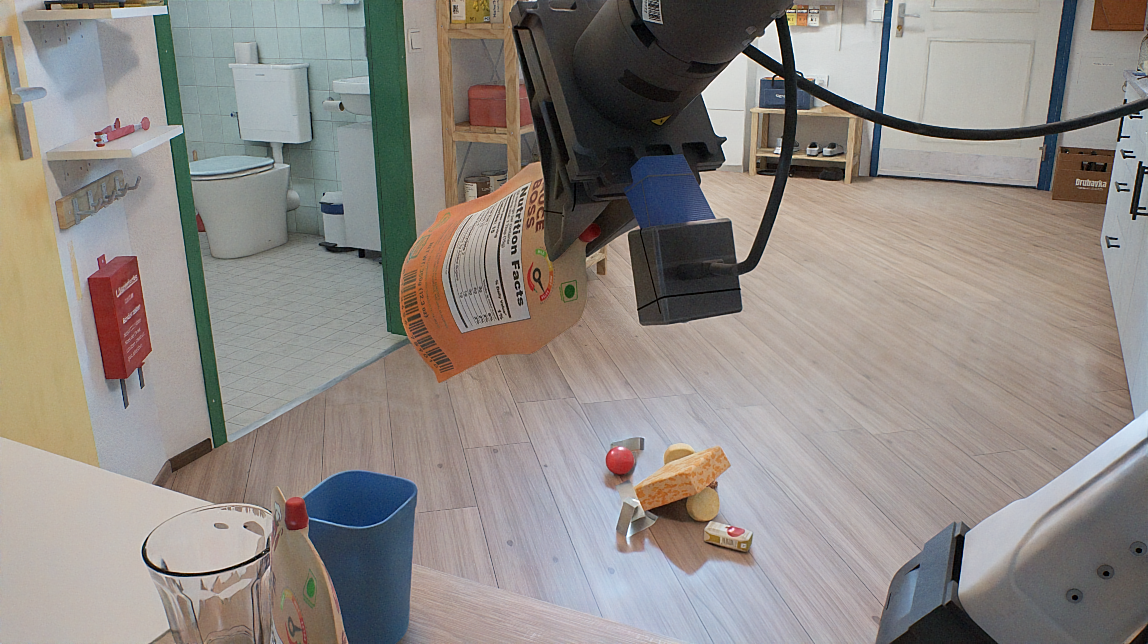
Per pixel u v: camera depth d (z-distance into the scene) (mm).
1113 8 5508
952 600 376
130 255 2330
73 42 2025
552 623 622
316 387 3089
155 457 2451
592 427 2796
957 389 3031
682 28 365
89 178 2097
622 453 2492
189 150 5231
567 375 3170
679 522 2293
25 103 1751
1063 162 5644
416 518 2319
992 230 5012
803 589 2030
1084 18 5631
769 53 6506
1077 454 2598
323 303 3919
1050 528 363
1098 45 5642
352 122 4697
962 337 3481
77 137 2039
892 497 2393
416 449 2668
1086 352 3327
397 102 3245
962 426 2775
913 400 2954
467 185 3573
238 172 4421
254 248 4658
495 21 3316
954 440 2690
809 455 2614
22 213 1728
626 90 405
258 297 4004
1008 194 5886
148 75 2307
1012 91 5915
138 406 2346
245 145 5044
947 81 6062
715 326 3615
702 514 2278
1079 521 355
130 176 2303
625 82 401
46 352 1806
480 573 2098
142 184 2339
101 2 1838
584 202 434
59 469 826
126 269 2169
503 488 2456
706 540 2197
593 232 488
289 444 2702
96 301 2083
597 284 4138
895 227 5082
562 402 2964
